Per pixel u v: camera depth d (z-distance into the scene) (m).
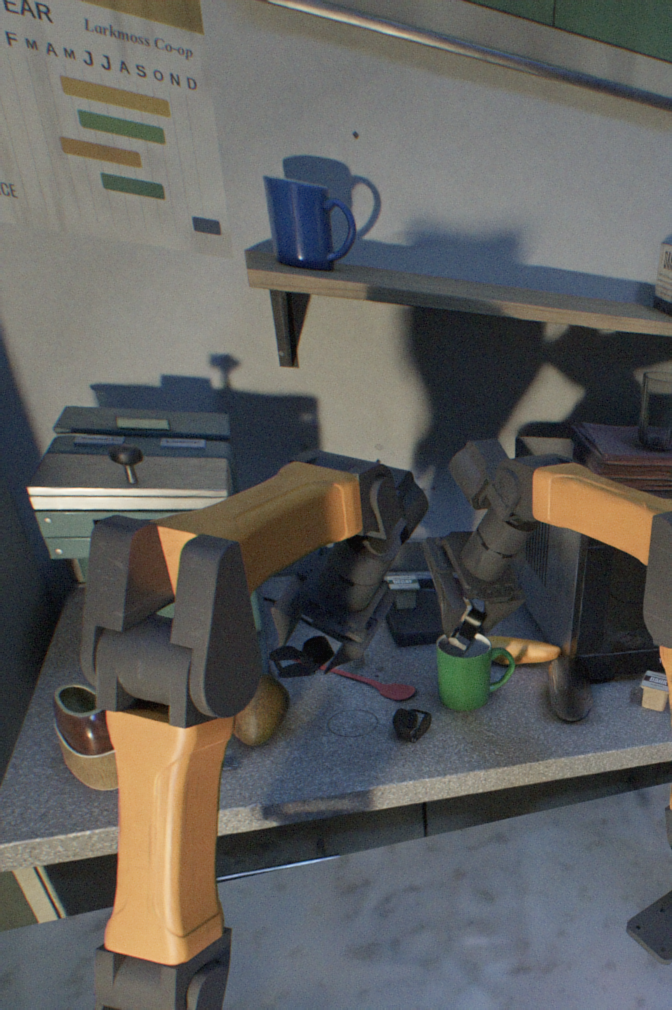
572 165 1.166
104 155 0.944
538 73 1.068
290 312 1.121
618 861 0.932
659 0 1.083
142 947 0.552
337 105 1.010
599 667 1.185
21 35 0.860
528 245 1.205
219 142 0.983
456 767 0.985
